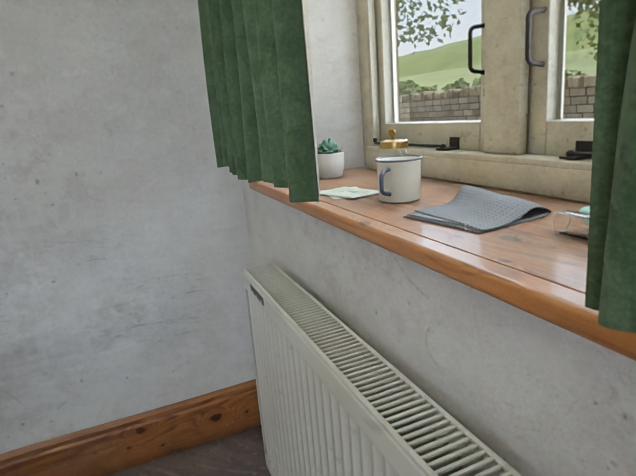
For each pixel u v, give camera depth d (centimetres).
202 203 151.9
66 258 139.5
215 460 158.7
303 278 113.2
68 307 142.3
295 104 77.5
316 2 126.6
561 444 47.3
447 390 64.5
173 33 138.9
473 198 73.7
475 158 94.4
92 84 133.2
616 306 28.7
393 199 84.2
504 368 53.2
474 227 62.9
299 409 92.3
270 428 121.1
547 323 46.4
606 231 30.4
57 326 142.2
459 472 49.6
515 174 85.5
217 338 163.3
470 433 55.1
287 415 102.3
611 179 29.5
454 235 61.9
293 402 95.6
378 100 132.2
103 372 150.3
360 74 135.0
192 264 154.6
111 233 143.0
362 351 75.4
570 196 75.8
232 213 156.5
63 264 139.5
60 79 129.9
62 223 137.2
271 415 117.3
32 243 135.1
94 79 133.2
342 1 129.4
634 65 25.7
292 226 114.3
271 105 84.9
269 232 134.5
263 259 146.2
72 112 132.6
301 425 92.9
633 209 26.7
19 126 128.3
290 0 74.2
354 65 134.5
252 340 125.6
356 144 139.7
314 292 107.6
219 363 165.4
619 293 28.3
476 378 58.2
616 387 40.5
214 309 160.7
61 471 149.1
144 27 135.5
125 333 150.6
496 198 69.7
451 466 50.5
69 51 129.4
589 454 44.3
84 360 147.2
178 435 162.5
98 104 134.8
